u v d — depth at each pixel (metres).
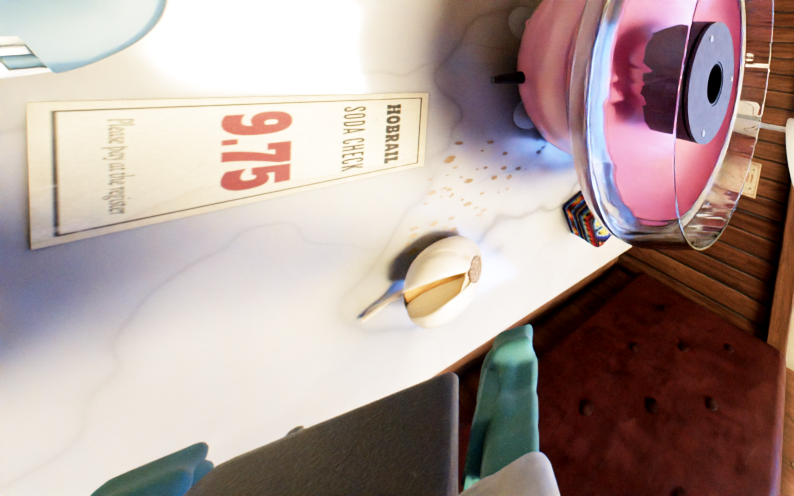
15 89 0.091
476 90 0.218
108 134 0.103
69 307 0.102
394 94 0.174
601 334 0.634
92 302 0.106
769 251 0.808
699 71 0.195
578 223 0.314
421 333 0.208
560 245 0.326
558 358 0.557
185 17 0.114
